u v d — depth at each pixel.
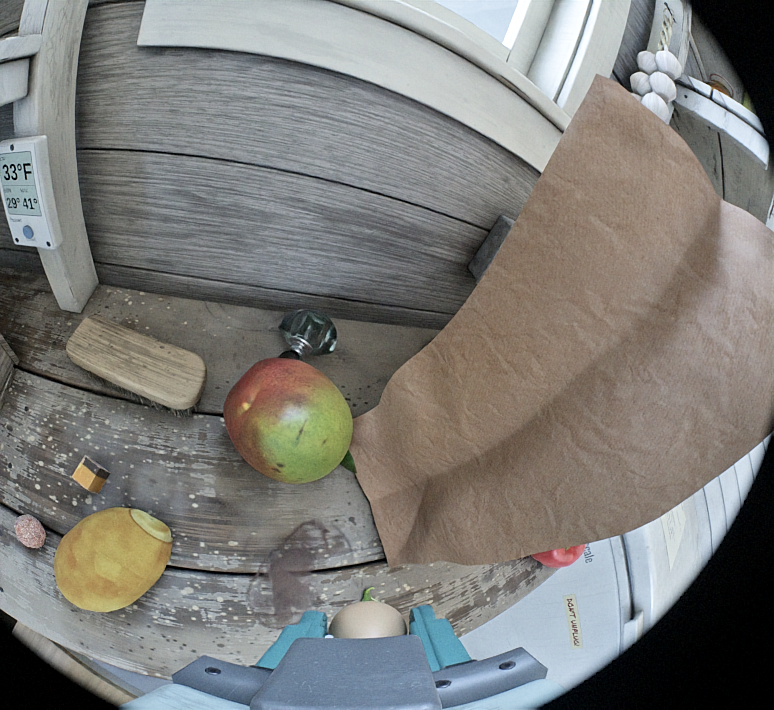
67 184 0.204
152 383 0.219
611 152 0.065
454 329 0.152
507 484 0.114
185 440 0.232
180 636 0.086
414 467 0.196
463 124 0.269
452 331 0.153
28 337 0.222
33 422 0.165
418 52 0.201
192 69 0.201
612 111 0.058
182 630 0.092
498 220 0.359
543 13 0.185
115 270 0.350
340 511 0.224
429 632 0.051
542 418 0.111
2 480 0.102
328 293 0.431
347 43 0.194
